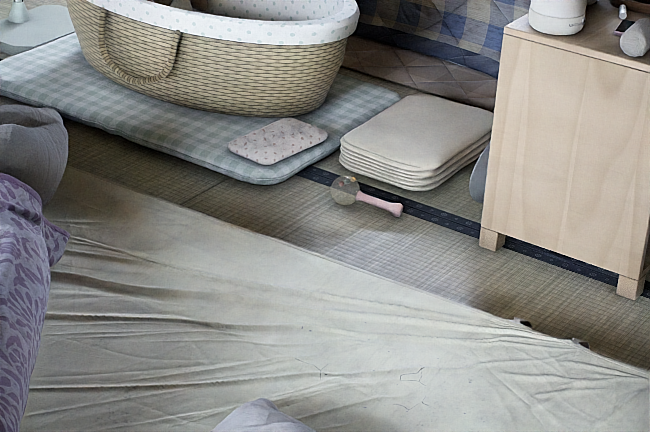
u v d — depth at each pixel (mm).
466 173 3189
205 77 3215
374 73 3664
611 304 2714
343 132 3249
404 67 3712
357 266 2793
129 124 3223
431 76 3666
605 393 2290
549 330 2619
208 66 3194
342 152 3146
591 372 2348
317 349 2366
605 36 2651
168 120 3247
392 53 3796
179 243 2658
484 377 2317
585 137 2660
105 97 3346
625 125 2604
